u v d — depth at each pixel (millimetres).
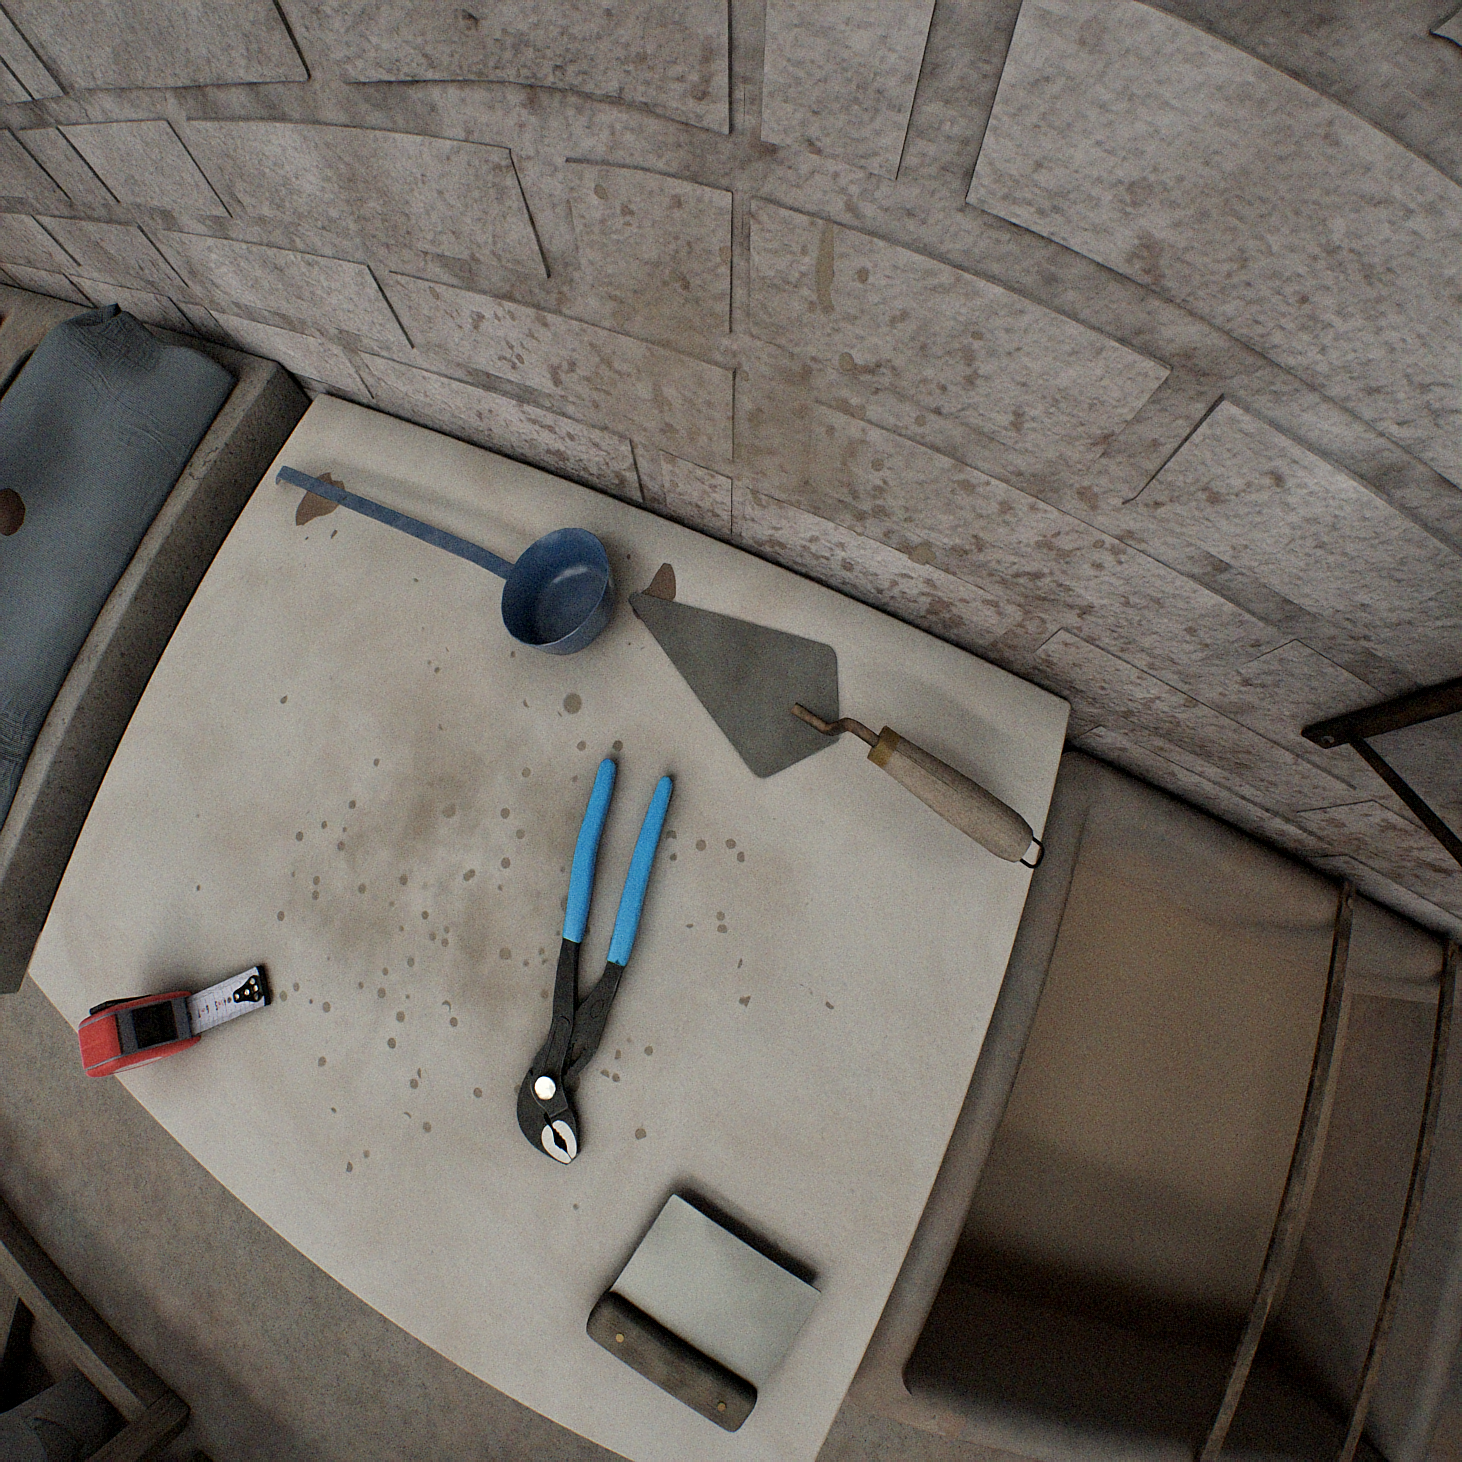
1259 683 291
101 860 383
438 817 396
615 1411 291
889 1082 350
